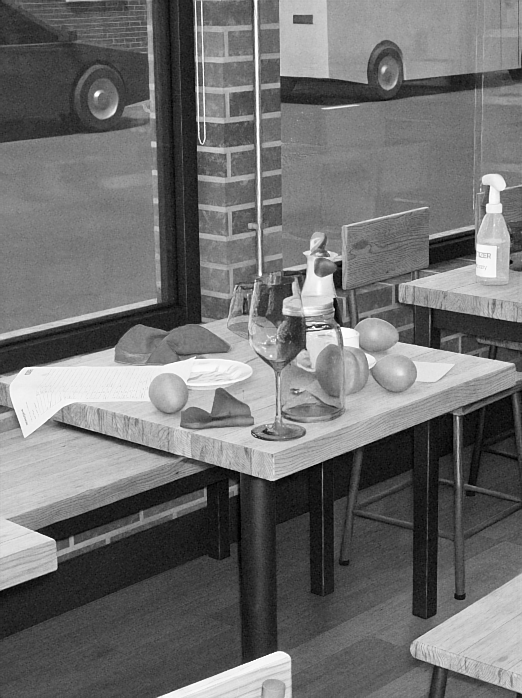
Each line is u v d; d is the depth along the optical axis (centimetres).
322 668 301.0
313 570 335.6
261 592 251.0
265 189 357.9
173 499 351.1
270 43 351.1
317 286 254.1
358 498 397.9
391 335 253.1
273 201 360.7
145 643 313.6
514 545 363.6
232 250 352.6
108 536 337.1
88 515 278.2
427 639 210.0
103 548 334.9
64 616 327.6
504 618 216.4
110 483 277.0
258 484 246.2
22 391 236.2
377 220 341.1
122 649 311.0
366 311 395.1
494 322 295.8
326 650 308.9
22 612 319.8
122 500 284.2
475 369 243.4
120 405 226.4
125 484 279.5
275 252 364.2
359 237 336.4
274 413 220.9
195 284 358.0
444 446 430.7
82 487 275.0
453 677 296.2
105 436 305.3
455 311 297.9
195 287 358.2
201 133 349.2
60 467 286.5
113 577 338.6
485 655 204.8
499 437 401.6
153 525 347.4
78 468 285.7
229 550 359.1
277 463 203.0
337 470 394.6
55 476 281.3
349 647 310.1
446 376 239.5
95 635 317.8
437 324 305.7
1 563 167.6
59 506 268.0
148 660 305.8
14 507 265.2
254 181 354.5
